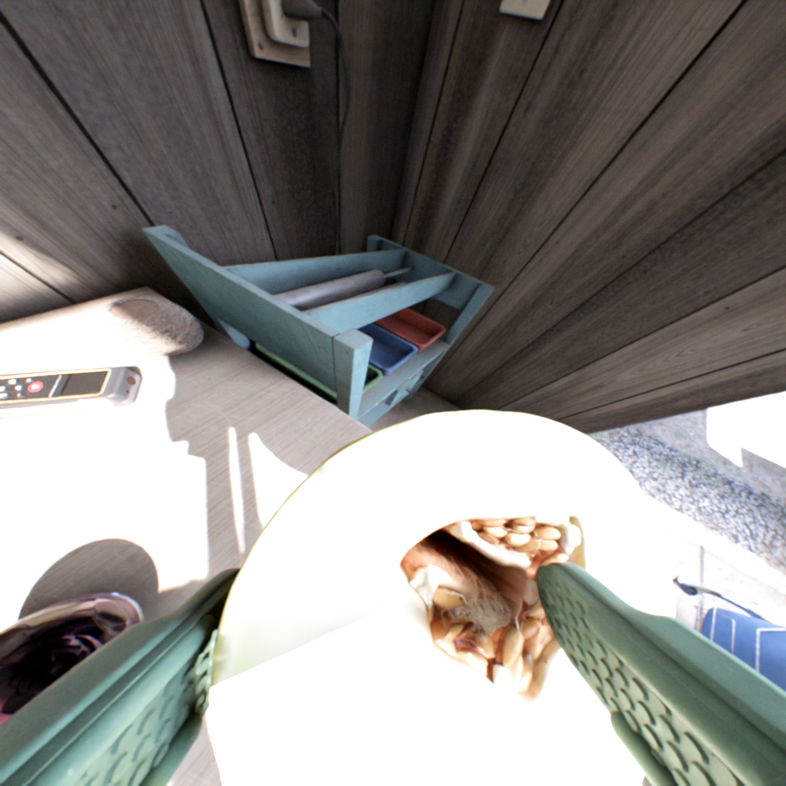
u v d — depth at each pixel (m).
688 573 0.945
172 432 0.250
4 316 0.299
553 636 0.074
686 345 0.524
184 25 0.240
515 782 0.058
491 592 0.076
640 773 0.067
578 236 0.485
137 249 0.339
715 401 0.577
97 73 0.227
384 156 0.502
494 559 0.077
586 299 0.563
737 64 0.288
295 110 0.345
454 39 0.388
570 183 0.434
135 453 0.233
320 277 0.443
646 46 0.307
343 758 0.050
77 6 0.200
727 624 0.724
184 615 0.054
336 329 0.358
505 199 0.501
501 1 0.339
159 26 0.231
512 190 0.484
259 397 0.289
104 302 0.339
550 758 0.062
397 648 0.059
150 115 0.264
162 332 0.262
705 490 1.182
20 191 0.244
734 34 0.277
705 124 0.327
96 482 0.215
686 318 0.489
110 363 0.285
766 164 0.322
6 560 0.179
